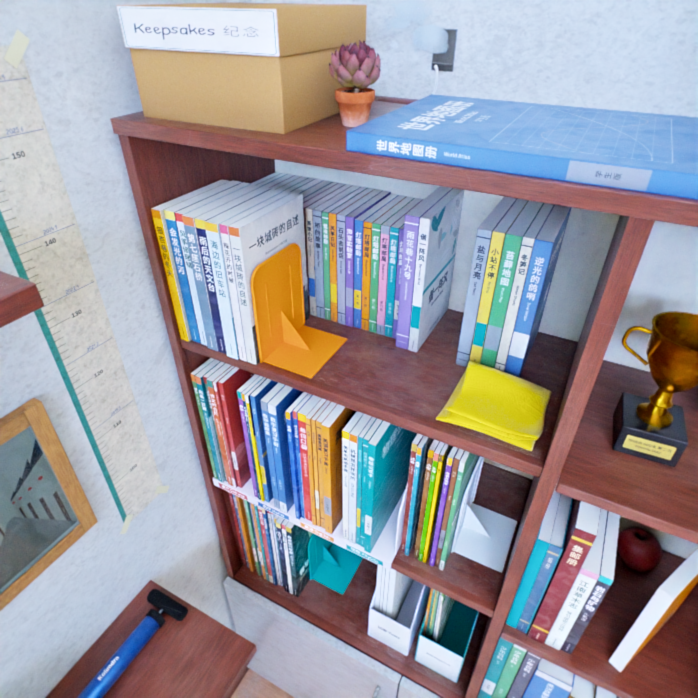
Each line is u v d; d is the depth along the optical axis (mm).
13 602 692
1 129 516
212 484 986
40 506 673
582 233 698
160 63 557
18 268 570
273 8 469
